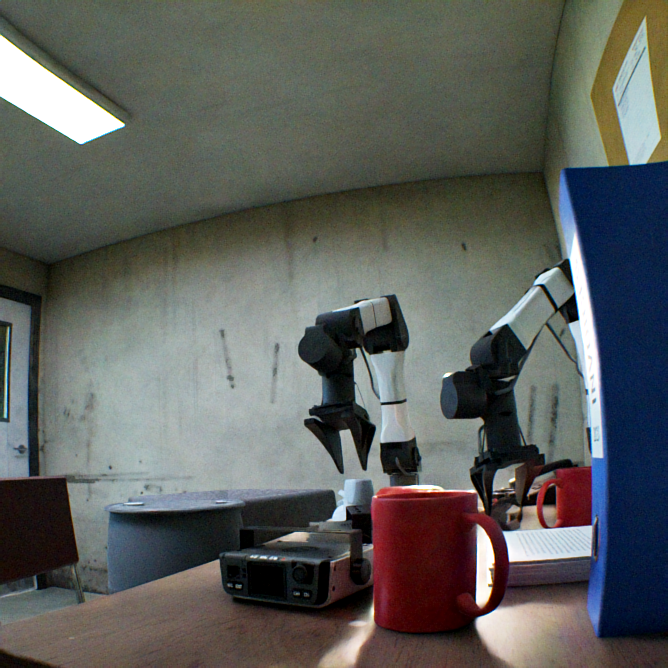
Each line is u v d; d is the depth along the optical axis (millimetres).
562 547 519
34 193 2774
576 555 467
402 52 1749
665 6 809
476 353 858
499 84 1887
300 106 2184
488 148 2456
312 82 1992
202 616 456
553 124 1984
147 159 2590
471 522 368
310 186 3016
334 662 332
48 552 1316
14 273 3598
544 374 2634
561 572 465
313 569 467
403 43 1692
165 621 440
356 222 3041
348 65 1861
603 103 1161
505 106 2047
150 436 3508
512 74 1805
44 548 1303
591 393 356
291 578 473
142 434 3532
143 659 343
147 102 2069
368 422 957
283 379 3181
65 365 3814
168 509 1656
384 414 1235
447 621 375
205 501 1987
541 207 2630
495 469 781
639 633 289
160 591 554
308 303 3138
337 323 984
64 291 3857
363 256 3022
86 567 3691
